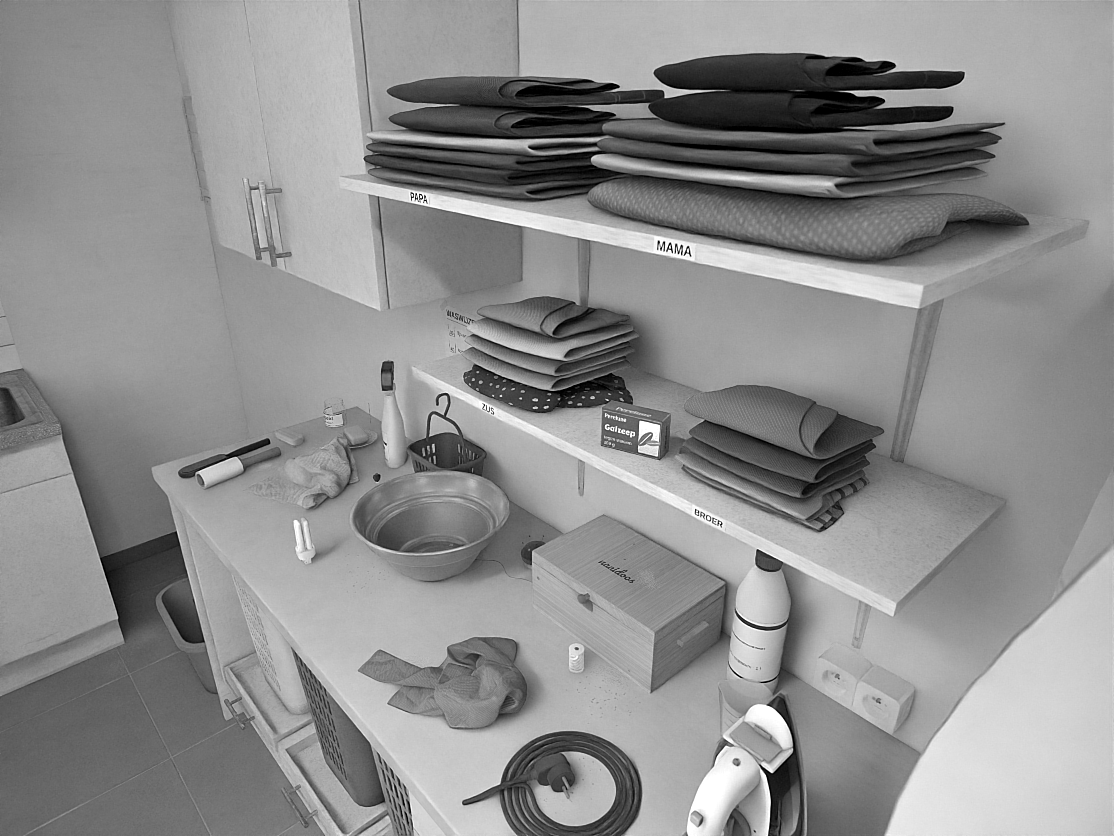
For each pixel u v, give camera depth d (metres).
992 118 0.814
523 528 1.666
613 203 0.766
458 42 1.248
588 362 1.164
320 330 2.352
